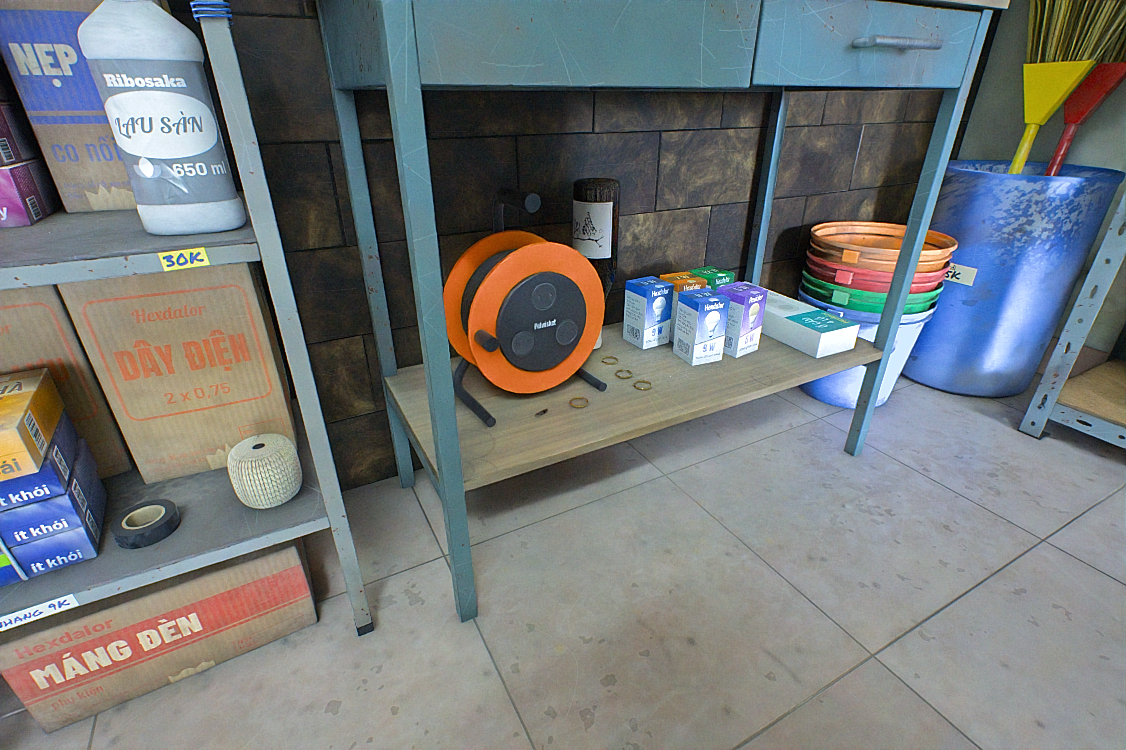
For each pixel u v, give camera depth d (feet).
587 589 2.738
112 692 2.174
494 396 2.879
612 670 2.351
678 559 2.915
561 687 2.284
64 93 1.871
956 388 4.485
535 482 3.498
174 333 2.124
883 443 3.889
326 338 2.988
